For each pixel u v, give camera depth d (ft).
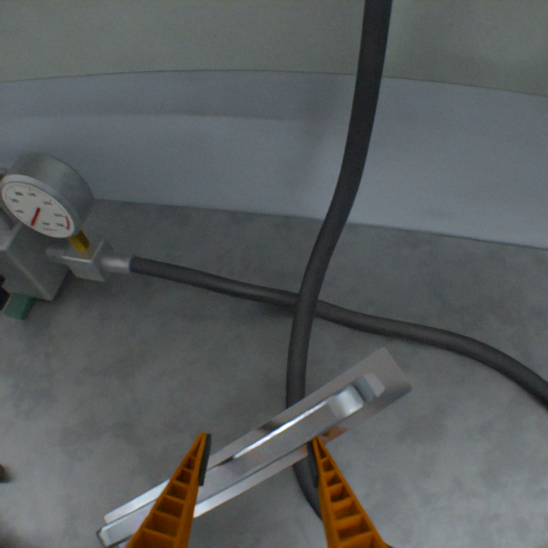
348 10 0.740
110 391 1.104
